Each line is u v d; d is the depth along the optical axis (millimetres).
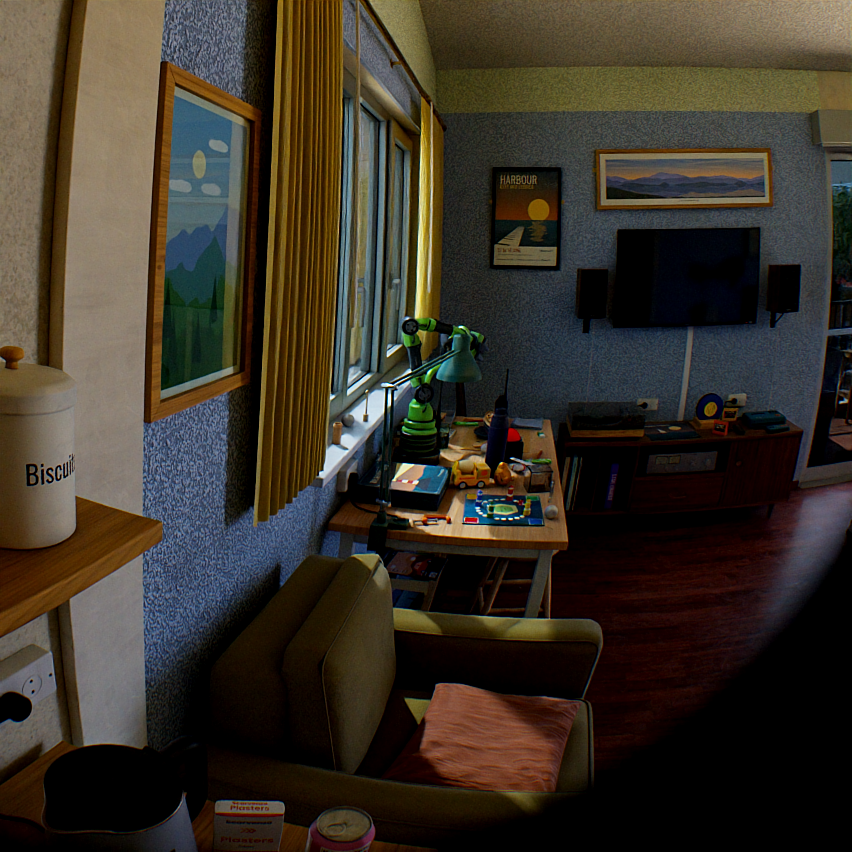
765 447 2281
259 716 814
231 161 1091
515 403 3352
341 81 1545
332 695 820
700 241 2937
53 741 571
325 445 1412
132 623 739
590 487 2812
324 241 1360
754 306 2730
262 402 1105
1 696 481
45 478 447
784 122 2802
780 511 2234
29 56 649
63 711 604
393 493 1742
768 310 2672
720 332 2867
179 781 347
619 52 3199
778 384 2631
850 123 2482
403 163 3170
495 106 3619
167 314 894
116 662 693
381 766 856
